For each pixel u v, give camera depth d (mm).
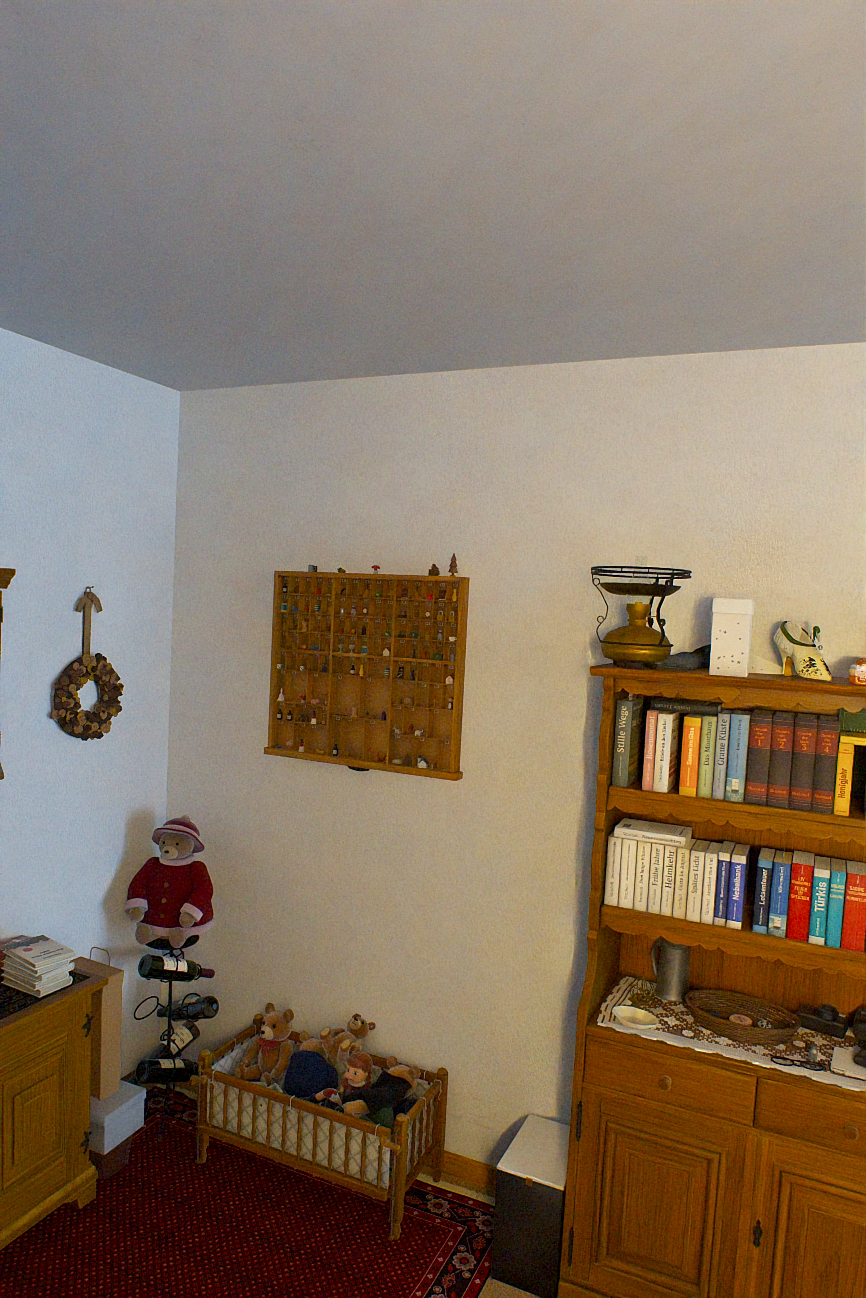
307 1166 2569
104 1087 2691
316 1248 2427
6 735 2588
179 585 3190
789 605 2321
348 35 1117
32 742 2677
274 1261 2369
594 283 1930
